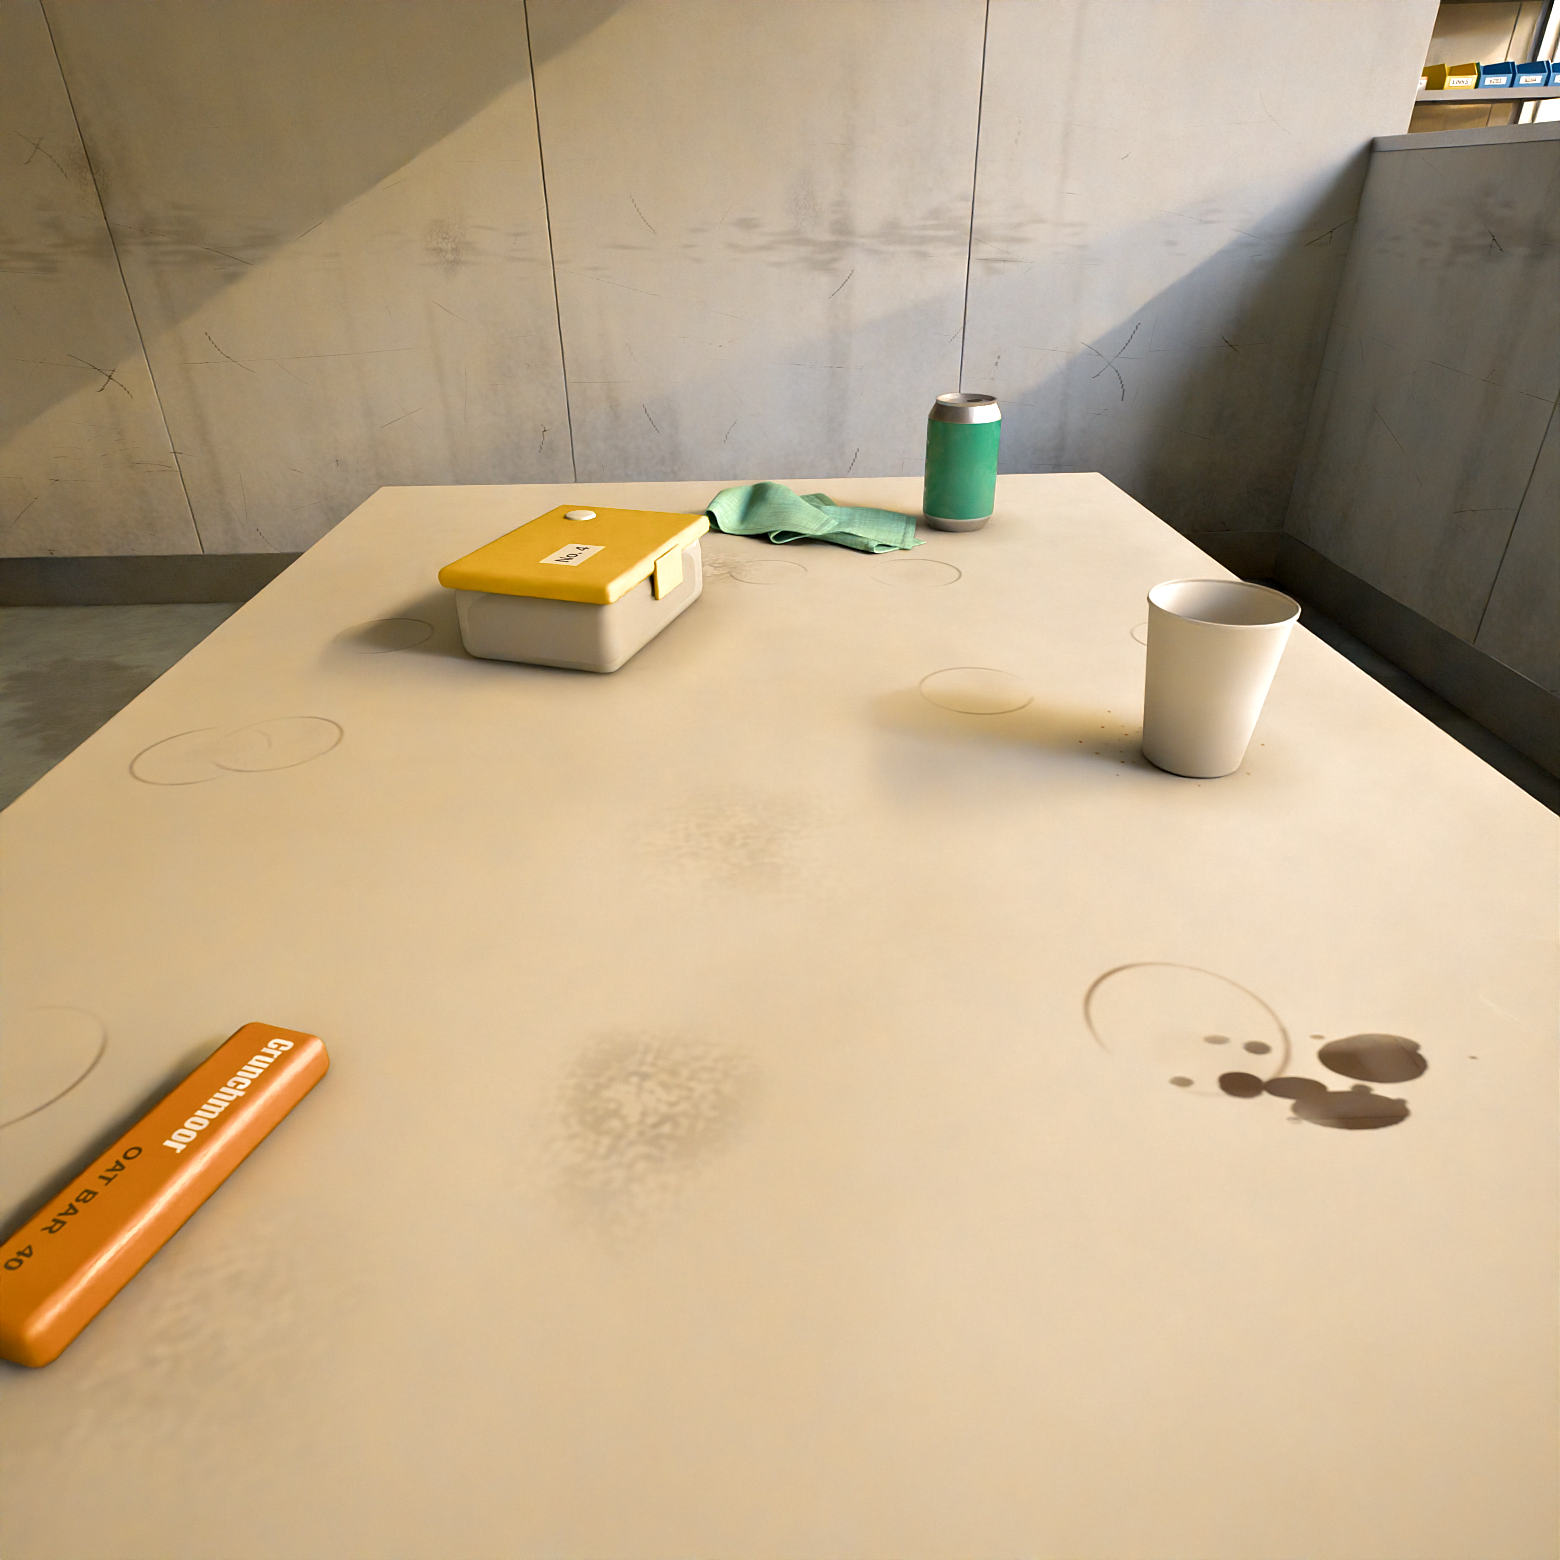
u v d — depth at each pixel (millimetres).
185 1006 422
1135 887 487
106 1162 332
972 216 2655
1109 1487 264
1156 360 2838
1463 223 2308
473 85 2478
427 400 2805
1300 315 2802
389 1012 417
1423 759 592
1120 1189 341
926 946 450
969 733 626
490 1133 363
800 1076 385
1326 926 460
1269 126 2592
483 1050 398
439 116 2505
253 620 802
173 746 620
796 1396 284
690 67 2479
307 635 774
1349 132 2606
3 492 2874
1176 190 2647
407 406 2810
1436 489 2410
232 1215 336
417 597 845
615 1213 334
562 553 722
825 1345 296
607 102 2505
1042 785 570
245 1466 271
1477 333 2271
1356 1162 350
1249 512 3051
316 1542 255
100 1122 370
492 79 2474
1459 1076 383
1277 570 3106
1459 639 2340
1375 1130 361
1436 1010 413
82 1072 391
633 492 1135
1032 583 861
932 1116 368
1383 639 2611
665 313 2728
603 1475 267
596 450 2885
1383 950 445
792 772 586
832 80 2504
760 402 2843
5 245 2597
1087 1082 381
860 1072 386
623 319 2730
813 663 721
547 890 489
